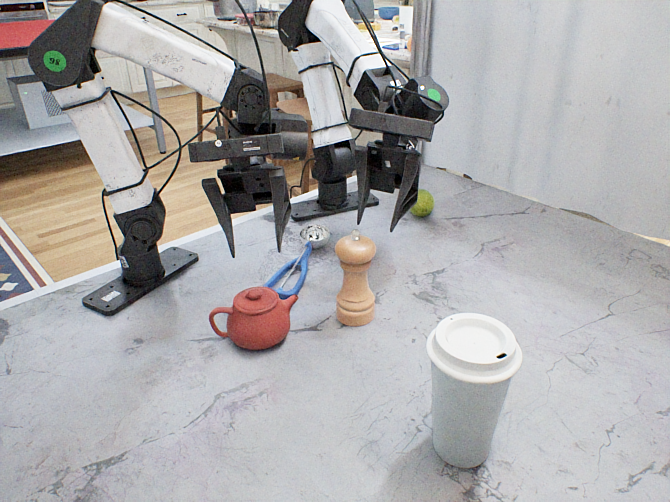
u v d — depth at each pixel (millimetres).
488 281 903
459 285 893
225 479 574
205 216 3121
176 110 5146
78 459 599
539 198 1183
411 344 762
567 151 1093
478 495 554
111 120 764
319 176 1094
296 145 833
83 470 587
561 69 1055
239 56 4107
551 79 1079
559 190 1134
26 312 841
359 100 929
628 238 1028
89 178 3651
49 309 847
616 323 801
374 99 886
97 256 2730
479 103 1217
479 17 1155
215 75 755
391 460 592
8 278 2548
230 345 765
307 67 1033
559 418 642
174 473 581
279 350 754
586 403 663
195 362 735
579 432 624
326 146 1054
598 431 625
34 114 3835
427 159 1377
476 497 552
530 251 989
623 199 1038
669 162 963
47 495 561
